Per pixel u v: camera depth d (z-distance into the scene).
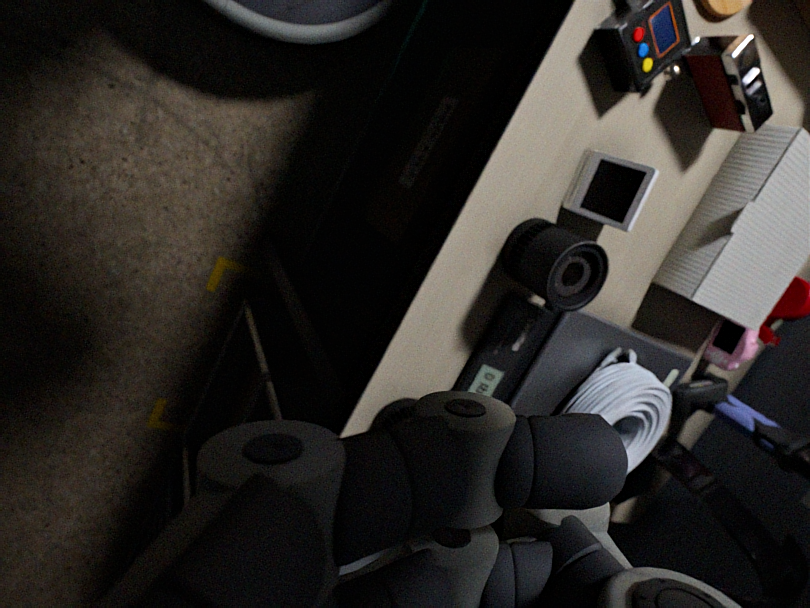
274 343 1.345
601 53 0.520
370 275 1.283
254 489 0.069
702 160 0.642
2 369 1.249
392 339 0.570
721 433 0.930
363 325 1.610
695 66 0.553
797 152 0.604
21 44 1.015
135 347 1.354
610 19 0.498
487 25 1.132
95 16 1.039
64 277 1.216
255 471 0.075
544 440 0.101
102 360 1.334
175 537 0.063
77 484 1.454
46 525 1.470
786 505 0.823
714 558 0.881
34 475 1.393
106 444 1.437
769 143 0.615
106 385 1.366
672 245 0.687
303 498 0.073
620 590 0.094
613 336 0.653
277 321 1.322
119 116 1.125
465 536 0.112
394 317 0.576
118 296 1.283
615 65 0.517
